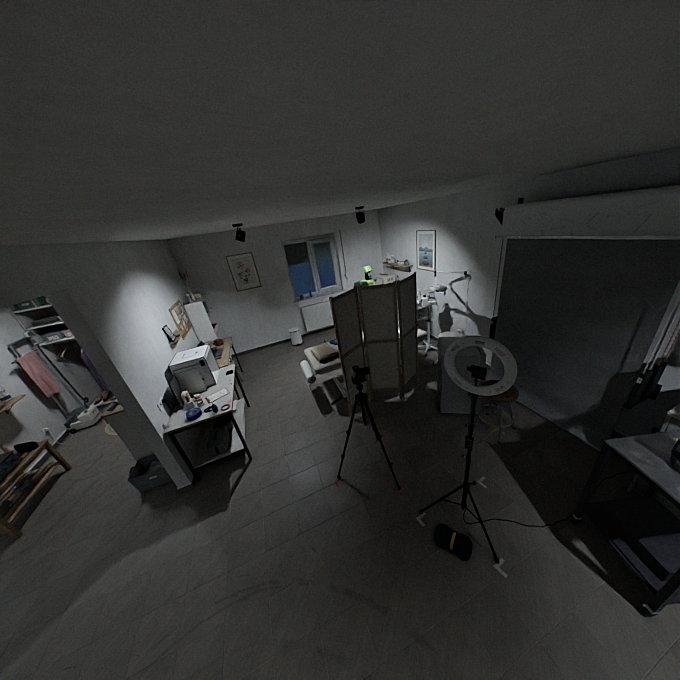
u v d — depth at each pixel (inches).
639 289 75.37
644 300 75.02
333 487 97.70
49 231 44.15
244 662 60.71
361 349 124.74
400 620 63.39
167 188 25.76
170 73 8.83
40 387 137.71
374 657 58.64
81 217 35.02
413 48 9.50
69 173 17.14
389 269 229.75
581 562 68.46
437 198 152.42
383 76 11.11
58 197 22.81
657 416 87.17
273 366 192.27
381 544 78.59
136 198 28.24
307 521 87.75
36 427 134.30
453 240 149.99
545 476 90.34
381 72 10.77
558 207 85.06
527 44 10.37
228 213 60.64
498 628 60.00
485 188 122.19
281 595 70.91
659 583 57.08
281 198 47.74
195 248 179.28
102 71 8.24
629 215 70.14
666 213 63.98
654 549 59.42
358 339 121.22
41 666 64.84
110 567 83.30
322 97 12.13
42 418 138.89
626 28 10.31
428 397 136.61
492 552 73.05
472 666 55.61
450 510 84.62
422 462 102.09
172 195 29.61
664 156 70.49
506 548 73.42
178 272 176.88
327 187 42.54
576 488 85.35
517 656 55.99
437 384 135.68
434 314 186.81
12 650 68.34
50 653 66.79
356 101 13.07
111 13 6.33
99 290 83.29
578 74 13.91
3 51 6.94
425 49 9.67
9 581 83.71
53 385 143.47
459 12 8.06
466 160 36.79
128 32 6.94
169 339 126.27
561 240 90.40
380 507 88.60
